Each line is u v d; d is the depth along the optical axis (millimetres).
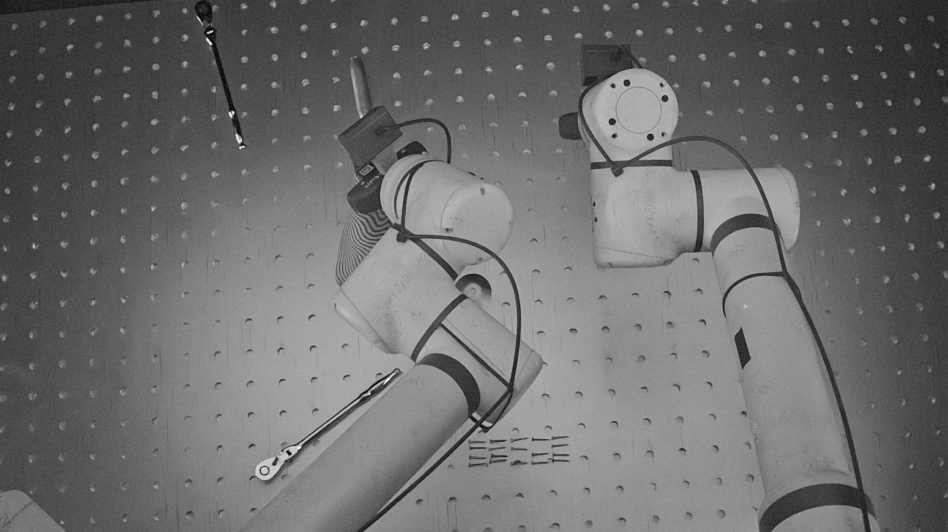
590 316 2032
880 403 1987
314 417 2000
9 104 2145
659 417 1990
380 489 1318
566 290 2043
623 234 1516
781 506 1178
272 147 2114
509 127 2114
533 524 1952
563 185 2087
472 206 1493
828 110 2111
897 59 2132
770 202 1510
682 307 2033
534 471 1973
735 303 1405
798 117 2109
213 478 1979
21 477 1984
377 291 1490
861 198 2072
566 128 1718
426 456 1384
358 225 1893
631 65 1691
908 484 1954
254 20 2173
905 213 2064
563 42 2150
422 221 1507
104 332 2041
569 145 2104
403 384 1415
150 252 2073
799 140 2099
